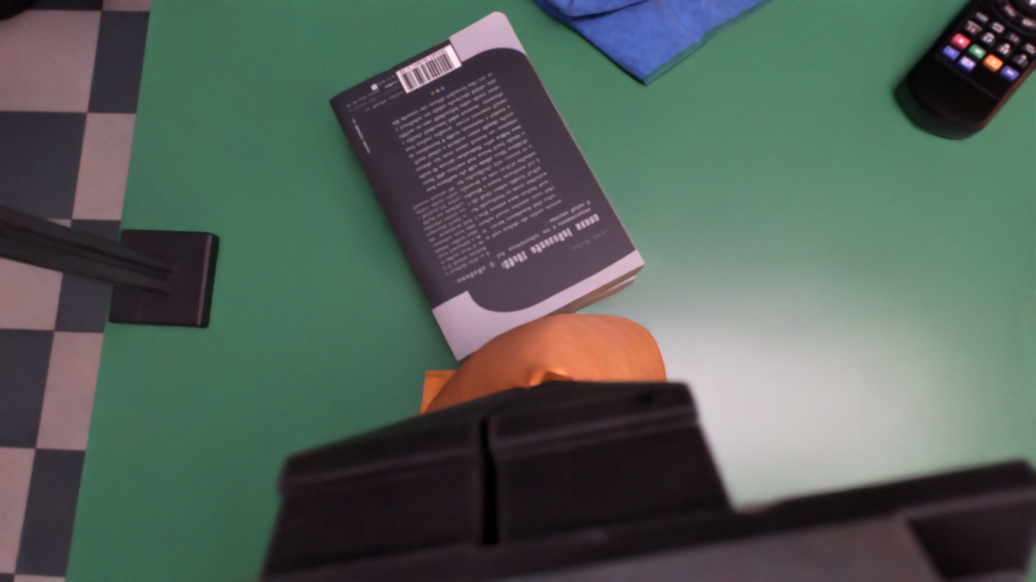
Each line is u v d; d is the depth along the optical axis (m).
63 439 1.202
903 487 0.066
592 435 0.083
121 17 1.321
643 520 0.072
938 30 0.431
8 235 0.314
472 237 0.372
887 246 0.413
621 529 0.068
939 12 0.432
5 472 1.201
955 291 0.406
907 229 0.413
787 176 0.424
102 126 1.289
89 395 1.210
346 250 0.441
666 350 0.414
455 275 0.369
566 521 0.074
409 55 0.459
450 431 0.086
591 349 0.239
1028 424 0.391
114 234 1.253
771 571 0.062
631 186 0.432
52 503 1.186
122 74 1.302
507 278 0.367
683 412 0.081
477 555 0.069
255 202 0.452
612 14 0.438
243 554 0.417
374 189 0.382
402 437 0.087
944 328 0.403
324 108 0.458
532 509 0.076
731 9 0.441
